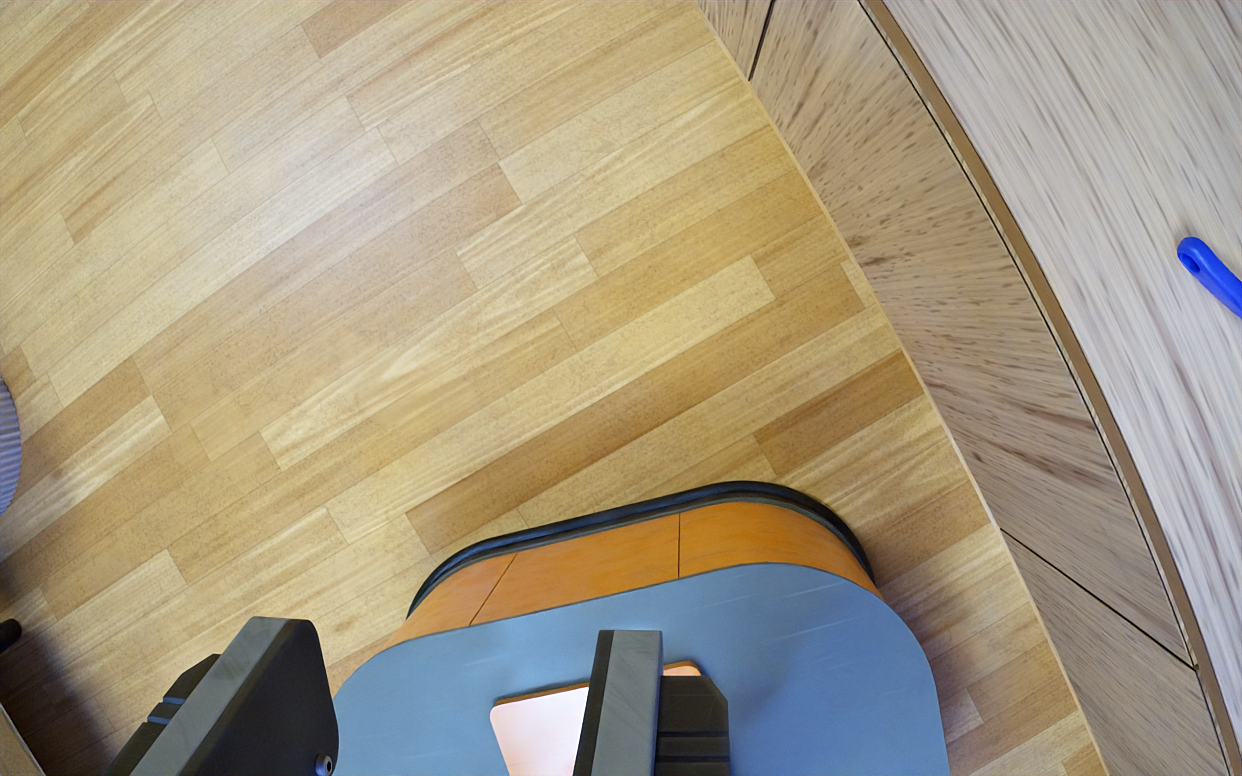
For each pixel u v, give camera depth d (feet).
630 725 0.288
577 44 2.992
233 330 3.140
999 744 3.186
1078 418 1.531
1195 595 1.340
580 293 3.079
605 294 3.076
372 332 3.120
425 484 3.167
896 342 3.053
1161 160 1.272
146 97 3.063
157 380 3.172
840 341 3.061
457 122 3.035
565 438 3.131
